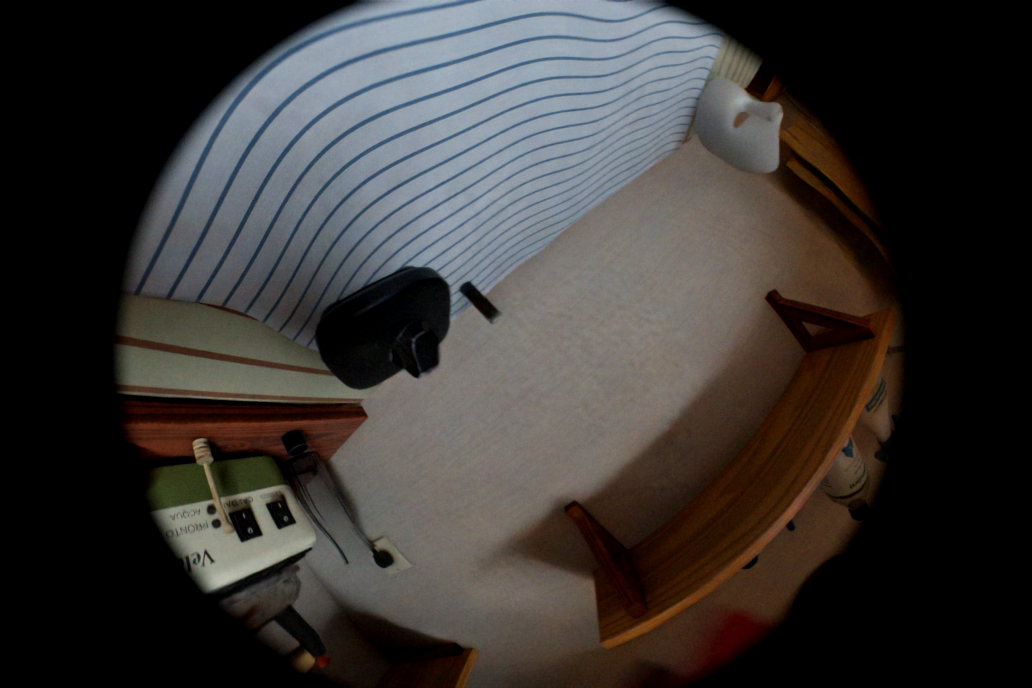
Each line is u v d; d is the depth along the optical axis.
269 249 0.108
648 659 0.224
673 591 0.165
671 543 0.244
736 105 0.175
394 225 0.170
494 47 0.083
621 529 0.312
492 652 0.292
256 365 0.156
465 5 0.052
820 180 0.224
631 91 0.162
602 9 0.070
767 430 0.261
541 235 0.320
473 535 0.355
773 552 0.225
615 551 0.288
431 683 0.210
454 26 0.062
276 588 0.149
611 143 0.230
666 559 0.222
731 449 0.294
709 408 0.315
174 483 0.099
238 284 0.104
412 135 0.116
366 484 0.409
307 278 0.147
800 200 0.305
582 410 0.358
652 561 0.237
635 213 0.387
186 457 0.132
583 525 0.297
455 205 0.194
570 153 0.214
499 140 0.158
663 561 0.223
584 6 0.067
